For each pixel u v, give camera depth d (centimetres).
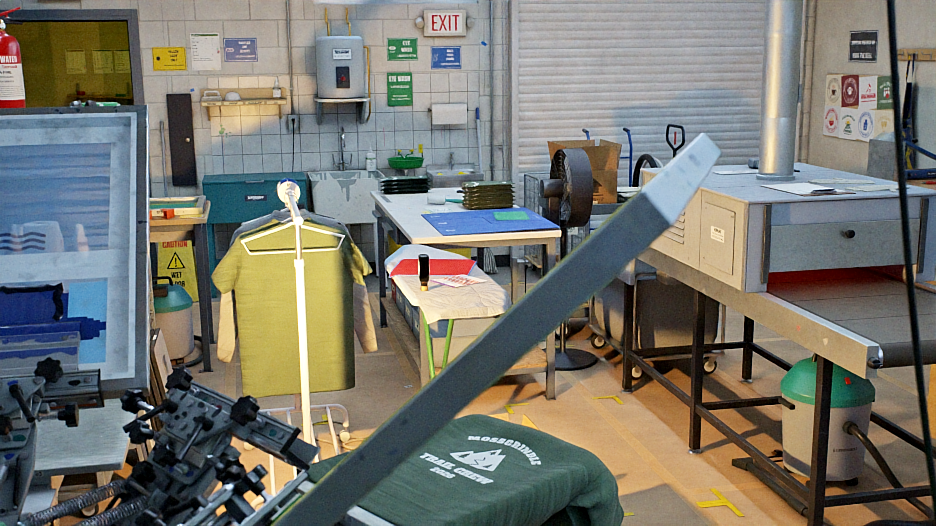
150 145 796.3
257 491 147.3
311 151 822.5
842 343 342.4
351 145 828.1
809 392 418.5
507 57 818.7
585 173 570.5
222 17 788.4
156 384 450.6
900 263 410.2
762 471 449.5
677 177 98.8
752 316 403.8
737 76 881.3
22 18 758.6
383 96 825.6
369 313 458.1
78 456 238.6
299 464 174.4
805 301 390.7
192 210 588.7
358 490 96.1
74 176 242.1
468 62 834.6
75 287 224.9
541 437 239.6
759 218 394.2
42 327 216.3
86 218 235.7
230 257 422.1
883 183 434.5
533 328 87.9
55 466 233.0
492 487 218.6
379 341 656.0
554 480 218.2
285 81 807.4
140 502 171.6
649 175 488.9
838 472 422.6
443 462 232.2
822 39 880.1
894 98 118.0
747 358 563.7
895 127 118.8
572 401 541.0
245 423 174.5
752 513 409.4
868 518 403.9
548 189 582.9
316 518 98.1
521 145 852.3
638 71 862.1
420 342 523.2
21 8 758.2
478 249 694.4
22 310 219.8
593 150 632.0
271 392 435.4
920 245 409.9
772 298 390.8
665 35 861.6
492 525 208.7
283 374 435.2
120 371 214.9
